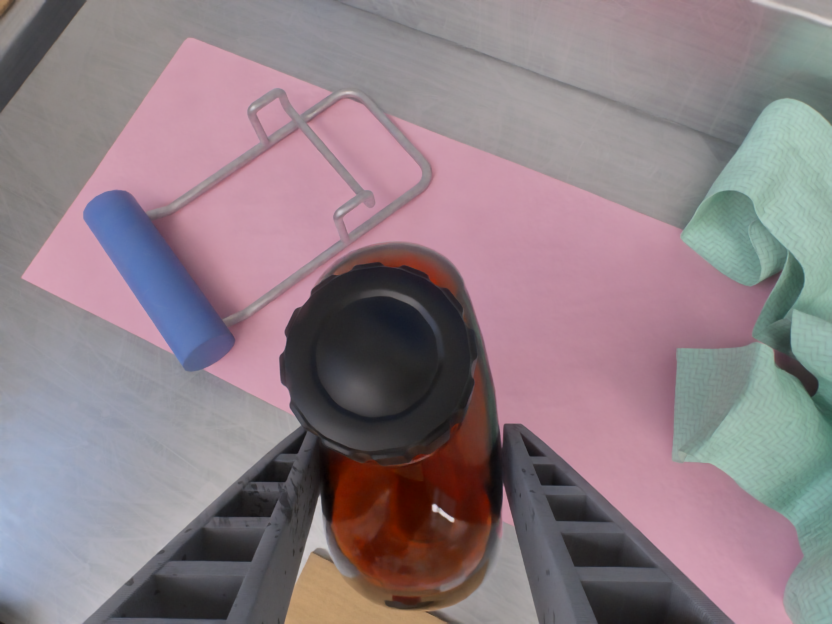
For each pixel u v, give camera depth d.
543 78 0.357
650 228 0.325
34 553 0.296
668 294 0.314
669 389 0.300
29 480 0.306
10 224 0.349
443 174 0.341
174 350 0.294
